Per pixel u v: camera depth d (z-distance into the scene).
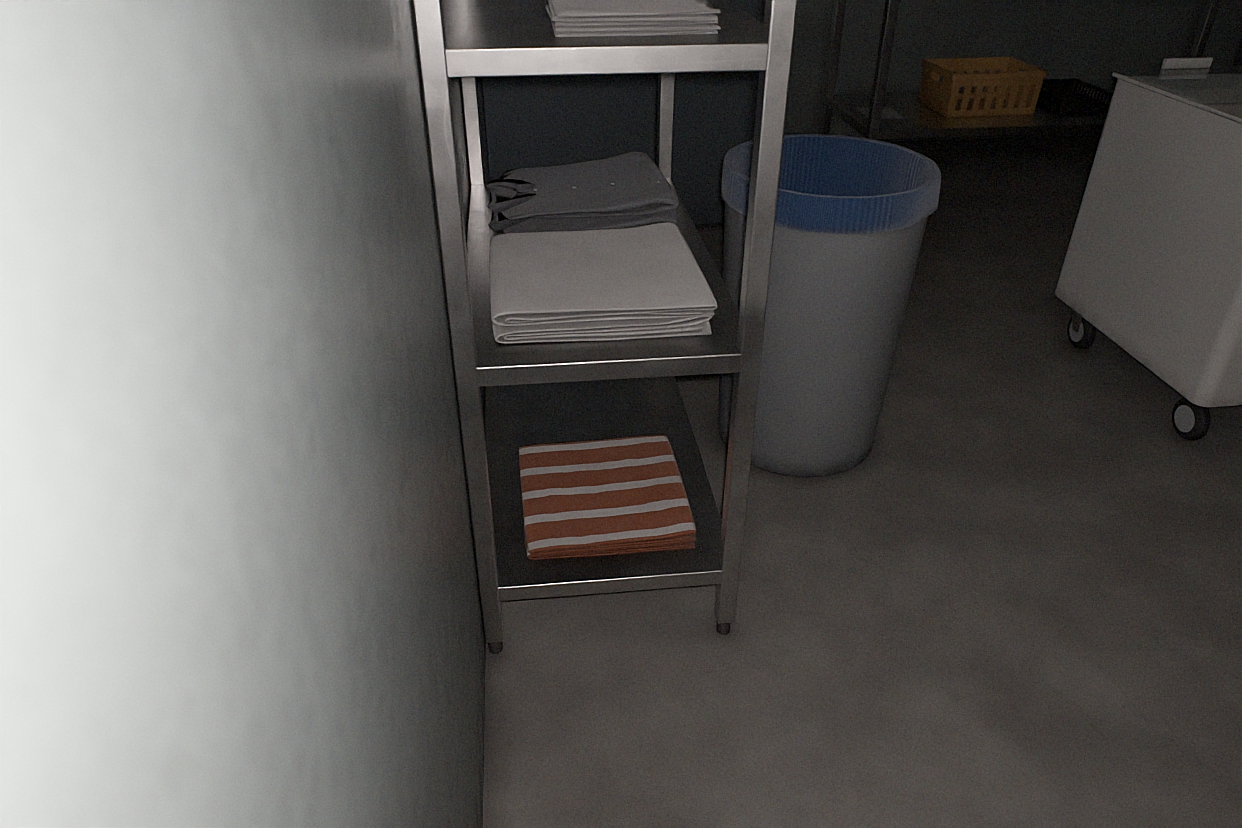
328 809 0.406
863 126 3.468
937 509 1.818
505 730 1.362
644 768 1.307
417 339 0.832
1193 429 1.992
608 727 1.367
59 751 0.188
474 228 1.621
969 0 3.782
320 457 0.430
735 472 1.335
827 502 1.836
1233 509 1.821
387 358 0.650
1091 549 1.716
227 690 0.288
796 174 1.911
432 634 0.813
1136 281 2.076
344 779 0.440
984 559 1.691
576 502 1.566
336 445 0.467
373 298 0.606
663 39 1.025
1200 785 1.286
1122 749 1.337
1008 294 2.688
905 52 3.869
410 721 0.656
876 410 1.885
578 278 1.338
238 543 0.307
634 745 1.340
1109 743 1.346
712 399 2.175
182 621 0.255
